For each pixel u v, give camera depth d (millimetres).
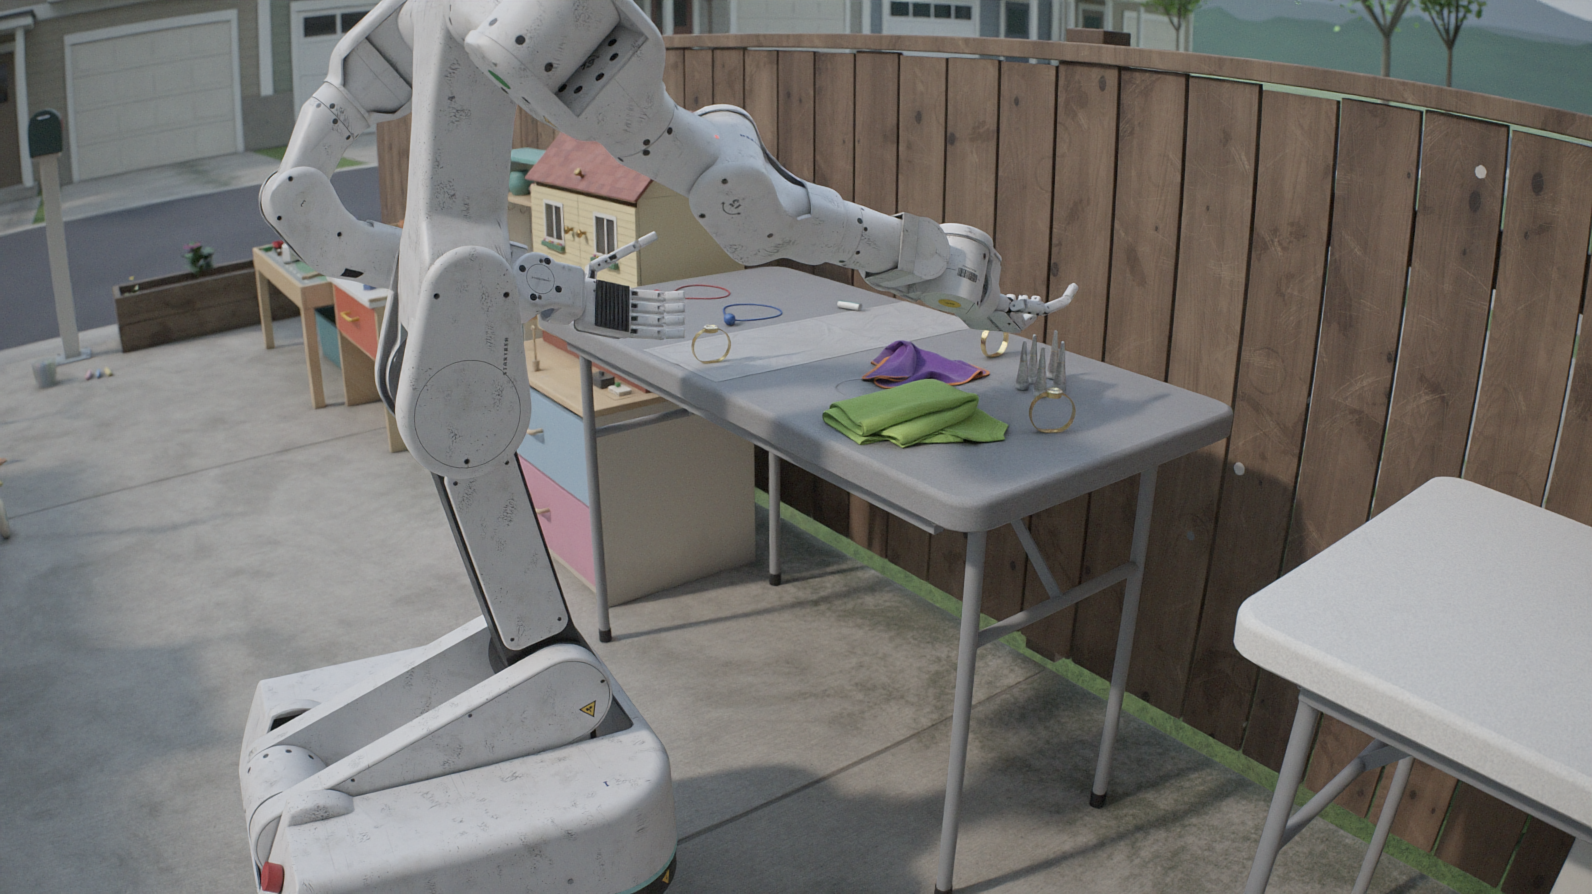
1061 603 1590
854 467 1431
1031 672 2299
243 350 4681
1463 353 1430
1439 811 1576
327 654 2325
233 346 4752
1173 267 1850
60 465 3361
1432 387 1486
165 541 2828
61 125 4267
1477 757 817
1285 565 1780
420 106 1180
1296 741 1054
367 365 3914
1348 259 1563
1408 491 1555
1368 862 1476
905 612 2548
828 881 1715
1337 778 1210
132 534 2862
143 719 2028
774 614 2542
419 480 3266
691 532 2645
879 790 1940
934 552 2551
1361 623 997
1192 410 1592
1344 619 1006
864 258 1309
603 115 1038
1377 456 1592
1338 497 1667
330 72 1316
